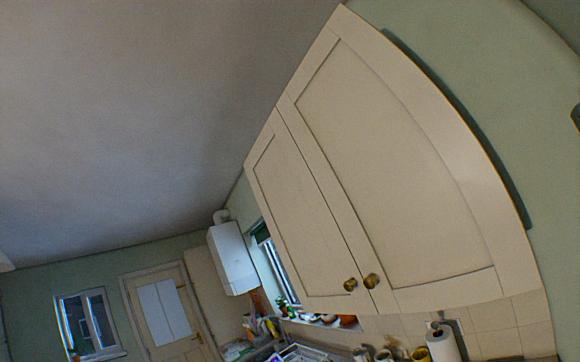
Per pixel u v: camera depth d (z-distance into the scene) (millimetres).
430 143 304
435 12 404
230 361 1285
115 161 896
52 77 377
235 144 1311
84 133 642
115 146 813
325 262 584
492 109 363
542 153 270
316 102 513
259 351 1357
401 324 663
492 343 352
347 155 464
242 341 1707
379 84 361
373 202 424
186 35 552
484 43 328
